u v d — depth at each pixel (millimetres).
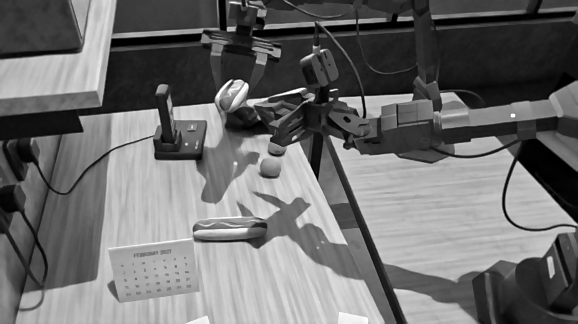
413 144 567
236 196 909
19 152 748
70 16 517
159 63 2205
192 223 843
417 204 940
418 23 905
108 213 854
